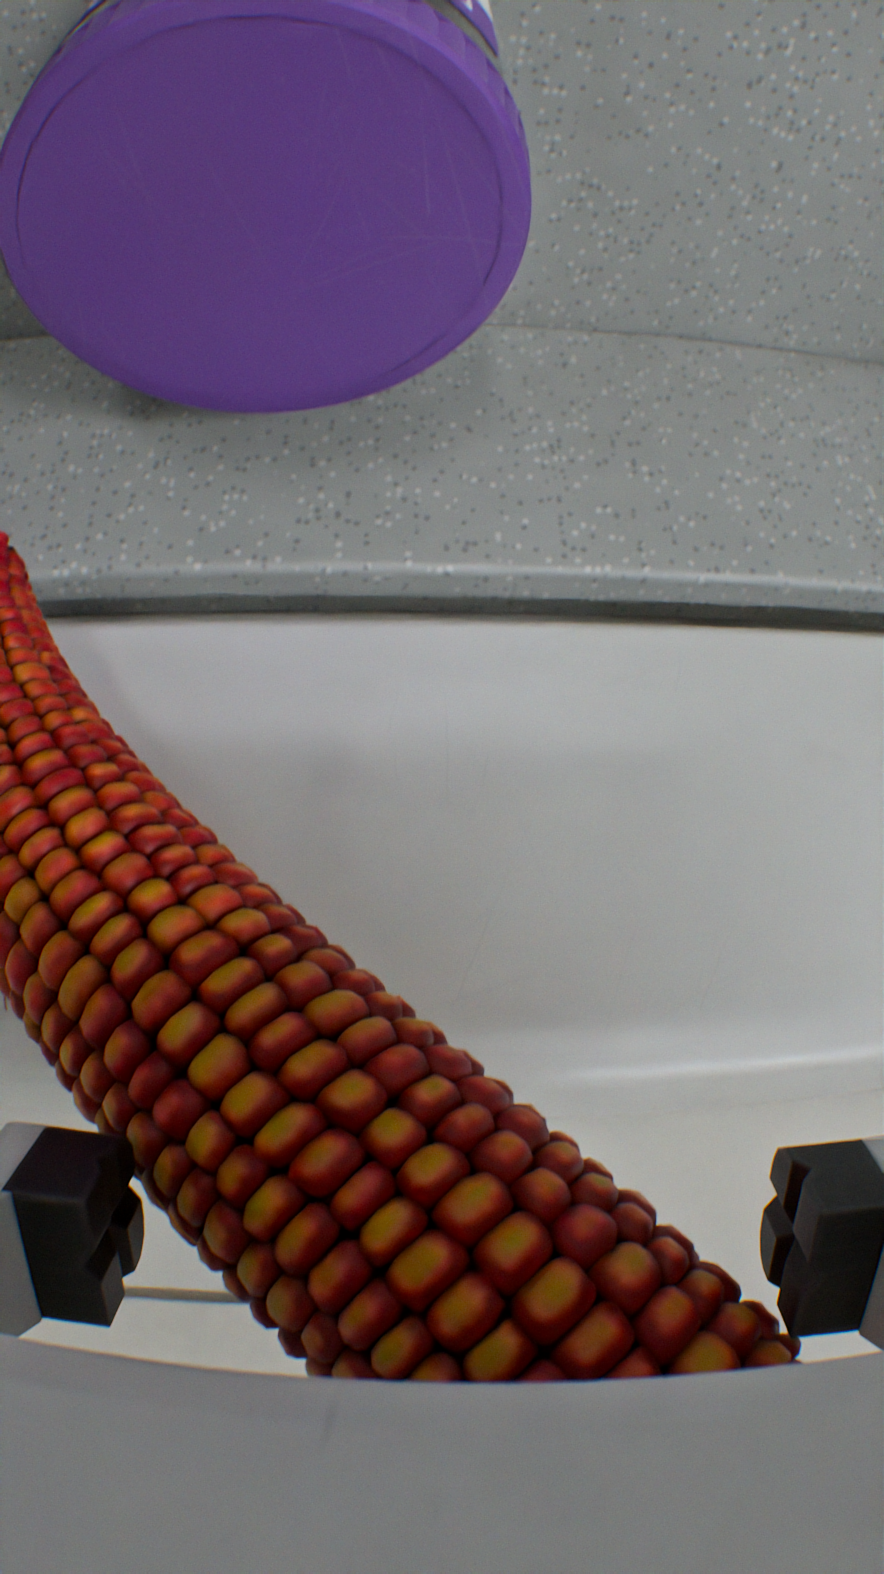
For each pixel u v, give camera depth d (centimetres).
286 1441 5.5
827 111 23.3
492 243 18.2
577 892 19.8
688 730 21.6
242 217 17.3
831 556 27.3
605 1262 9.8
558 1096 19.0
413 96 15.2
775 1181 11.0
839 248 27.7
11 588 17.3
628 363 30.3
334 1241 10.0
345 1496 5.0
